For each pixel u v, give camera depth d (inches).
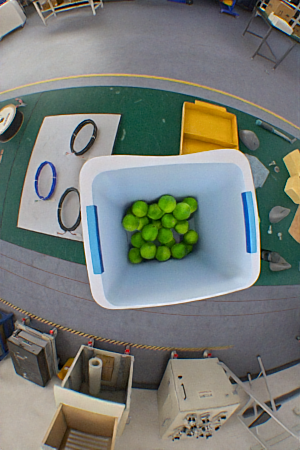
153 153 23.07
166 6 59.93
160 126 23.22
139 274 15.26
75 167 22.60
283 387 35.61
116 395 41.53
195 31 58.20
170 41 57.49
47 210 22.40
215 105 23.43
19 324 45.12
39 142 22.76
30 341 40.39
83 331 52.86
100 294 9.31
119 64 56.62
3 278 53.35
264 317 52.98
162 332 52.96
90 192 9.50
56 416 17.11
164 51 57.06
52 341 44.45
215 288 10.07
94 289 9.32
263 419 19.74
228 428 23.57
